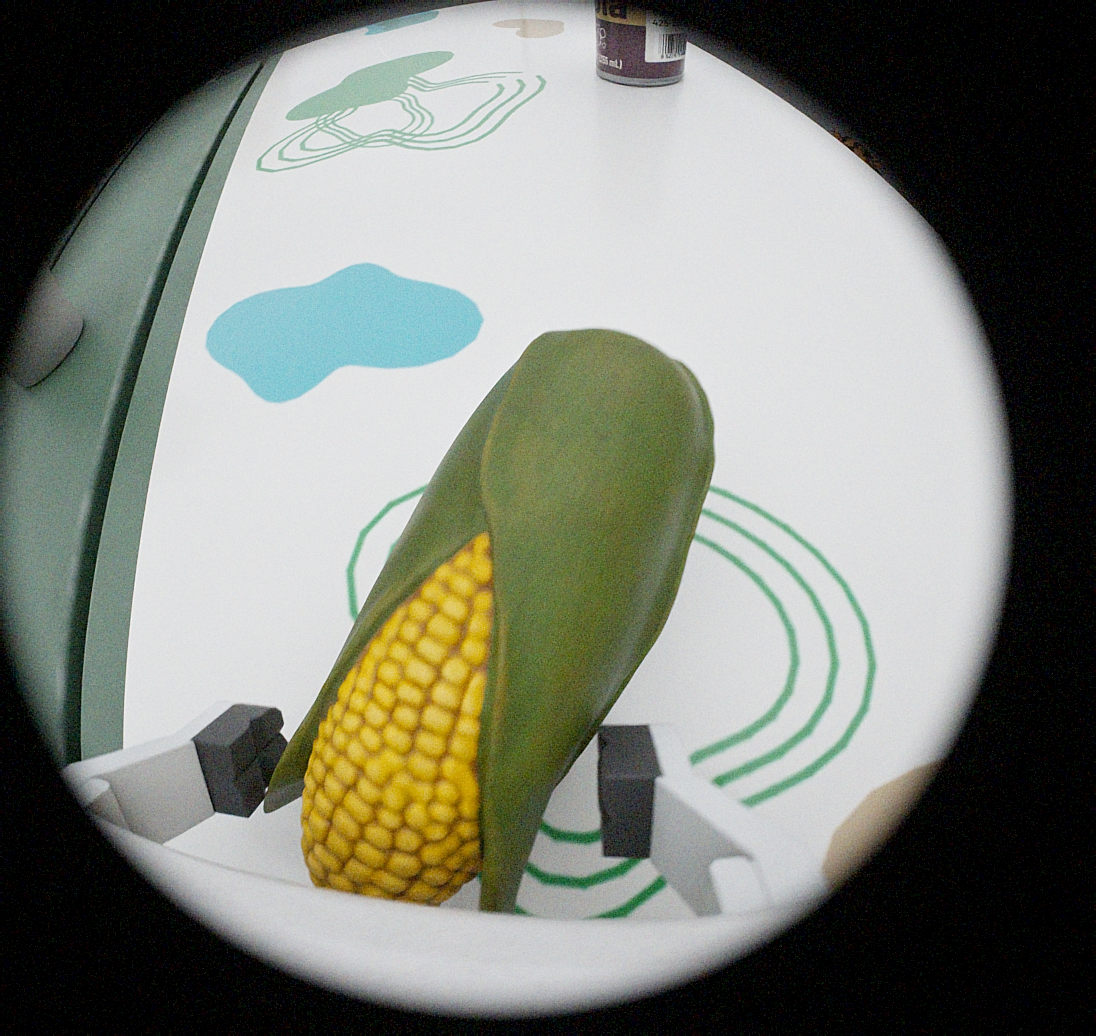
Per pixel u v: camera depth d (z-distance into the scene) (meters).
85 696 0.132
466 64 0.322
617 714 0.114
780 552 0.126
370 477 0.154
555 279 0.187
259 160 0.283
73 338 0.217
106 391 0.197
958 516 0.123
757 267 0.178
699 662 0.117
